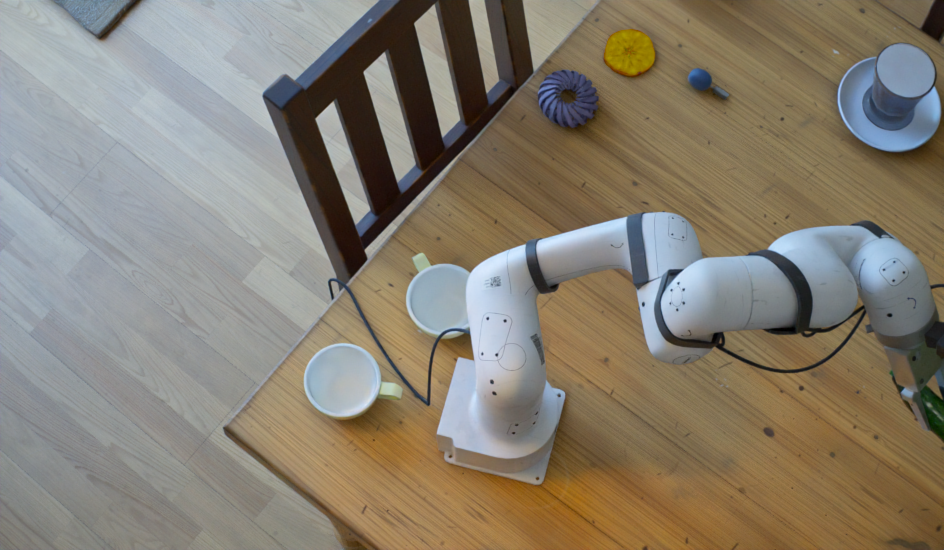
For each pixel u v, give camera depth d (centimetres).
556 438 203.9
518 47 233.0
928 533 199.1
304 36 312.7
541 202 216.2
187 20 314.2
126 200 299.4
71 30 313.5
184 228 297.3
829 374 207.2
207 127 305.2
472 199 216.3
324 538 275.5
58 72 309.9
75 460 280.4
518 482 201.8
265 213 298.5
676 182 217.4
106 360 287.5
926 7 316.2
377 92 308.0
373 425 204.5
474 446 195.8
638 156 218.8
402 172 301.7
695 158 218.8
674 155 218.9
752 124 220.8
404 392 206.2
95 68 310.1
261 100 307.4
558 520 199.9
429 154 234.5
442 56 311.0
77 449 281.2
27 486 278.5
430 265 206.9
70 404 284.3
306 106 198.1
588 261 180.2
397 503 200.7
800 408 205.4
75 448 281.2
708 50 225.1
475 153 218.9
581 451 203.3
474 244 213.9
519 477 201.5
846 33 226.4
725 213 215.7
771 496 201.1
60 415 283.5
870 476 202.0
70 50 311.7
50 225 297.5
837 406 205.5
